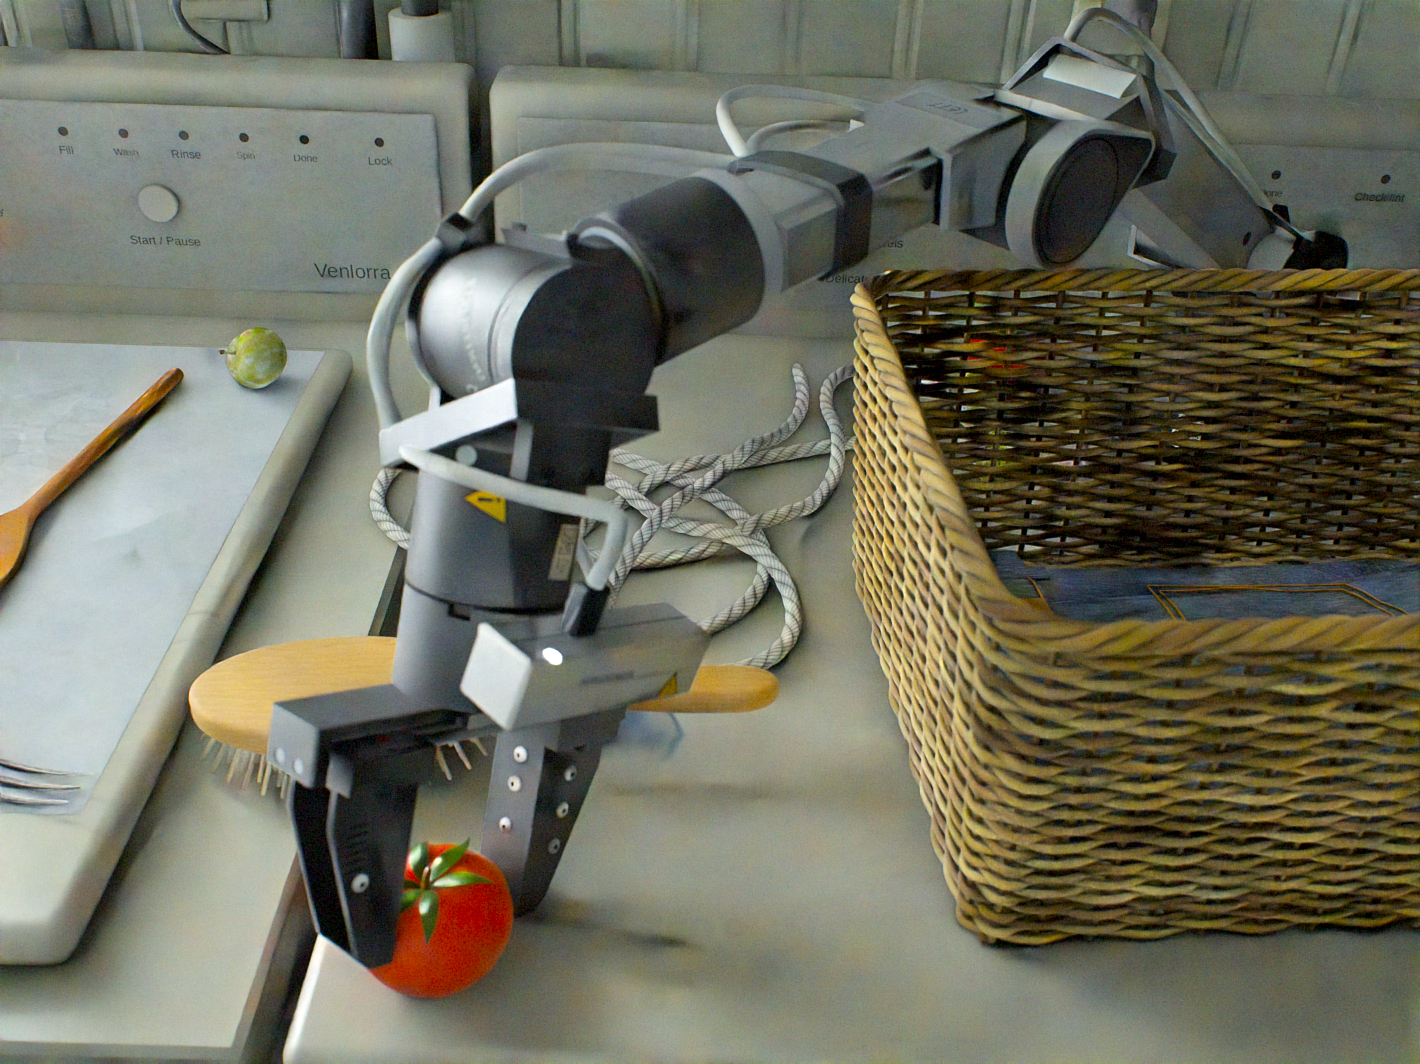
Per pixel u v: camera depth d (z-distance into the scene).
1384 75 1.016
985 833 0.506
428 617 0.466
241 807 0.589
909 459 0.556
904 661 0.608
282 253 0.962
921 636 0.570
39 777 0.565
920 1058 0.497
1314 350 0.715
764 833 0.587
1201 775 0.481
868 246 0.535
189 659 0.634
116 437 0.786
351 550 0.752
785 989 0.520
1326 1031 0.513
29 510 0.714
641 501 0.778
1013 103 0.627
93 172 0.930
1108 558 0.759
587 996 0.514
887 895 0.561
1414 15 0.993
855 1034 0.505
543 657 0.419
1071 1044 0.504
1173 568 0.728
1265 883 0.525
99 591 0.673
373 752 0.448
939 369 0.699
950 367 0.698
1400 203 0.942
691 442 0.865
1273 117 0.925
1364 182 0.933
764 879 0.566
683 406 0.905
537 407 0.429
